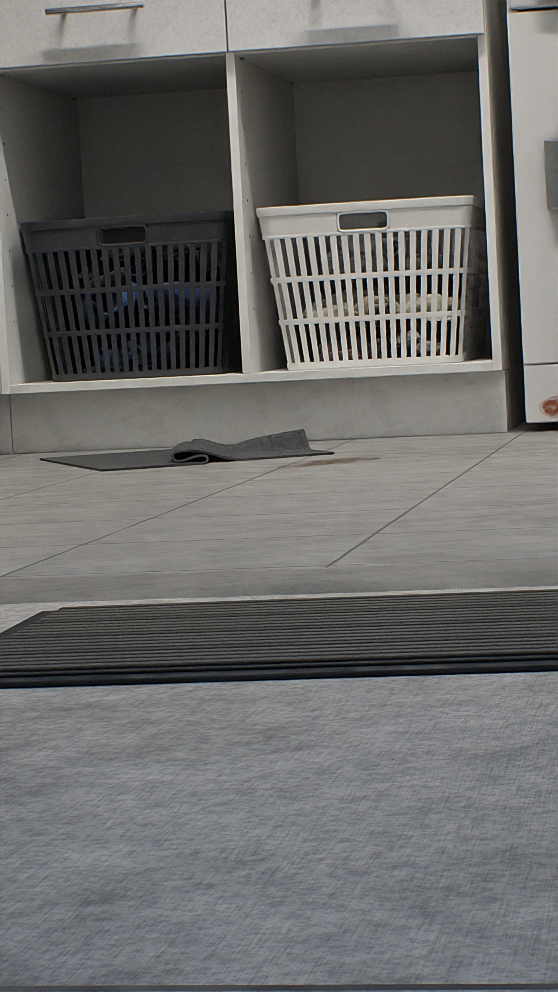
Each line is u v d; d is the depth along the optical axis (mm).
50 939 895
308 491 3147
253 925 900
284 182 4817
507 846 1010
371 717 1352
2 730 1374
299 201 4977
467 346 4844
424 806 1101
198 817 1103
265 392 4451
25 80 4613
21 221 4597
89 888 974
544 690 1415
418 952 850
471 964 831
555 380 4333
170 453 4187
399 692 1437
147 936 892
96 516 2914
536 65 4294
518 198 4318
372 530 2528
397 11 4287
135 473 3733
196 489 3298
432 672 1497
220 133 4994
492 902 916
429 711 1362
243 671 1528
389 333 4659
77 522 2838
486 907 909
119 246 4449
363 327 4404
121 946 880
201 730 1339
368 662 1523
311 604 1824
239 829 1072
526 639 1569
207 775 1205
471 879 955
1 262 4466
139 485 3445
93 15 4381
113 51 4380
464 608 1756
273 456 3935
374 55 4497
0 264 4466
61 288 4709
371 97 4935
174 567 2250
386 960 842
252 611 1799
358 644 1587
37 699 1484
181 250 4432
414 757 1224
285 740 1293
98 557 2388
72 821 1109
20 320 4565
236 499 3073
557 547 2248
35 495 3349
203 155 5003
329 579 2029
